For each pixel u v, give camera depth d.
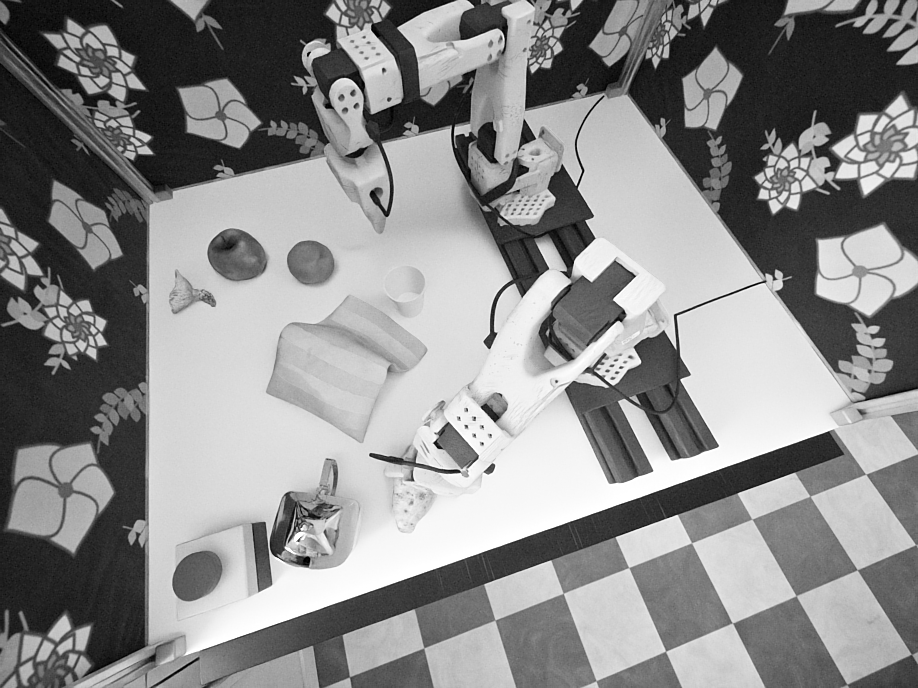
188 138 0.555
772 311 0.522
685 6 0.539
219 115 0.539
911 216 0.373
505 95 0.353
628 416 0.469
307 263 0.505
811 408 0.470
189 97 0.508
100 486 0.384
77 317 0.415
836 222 0.436
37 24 0.405
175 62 0.470
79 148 0.491
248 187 0.622
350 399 0.436
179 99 0.507
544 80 0.641
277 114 0.562
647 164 0.630
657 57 0.610
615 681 1.067
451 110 0.640
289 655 0.875
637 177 0.619
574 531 0.424
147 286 0.548
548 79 0.641
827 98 0.412
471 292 0.540
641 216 0.589
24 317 0.357
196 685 0.582
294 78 0.525
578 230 0.534
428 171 0.630
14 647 0.279
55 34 0.416
